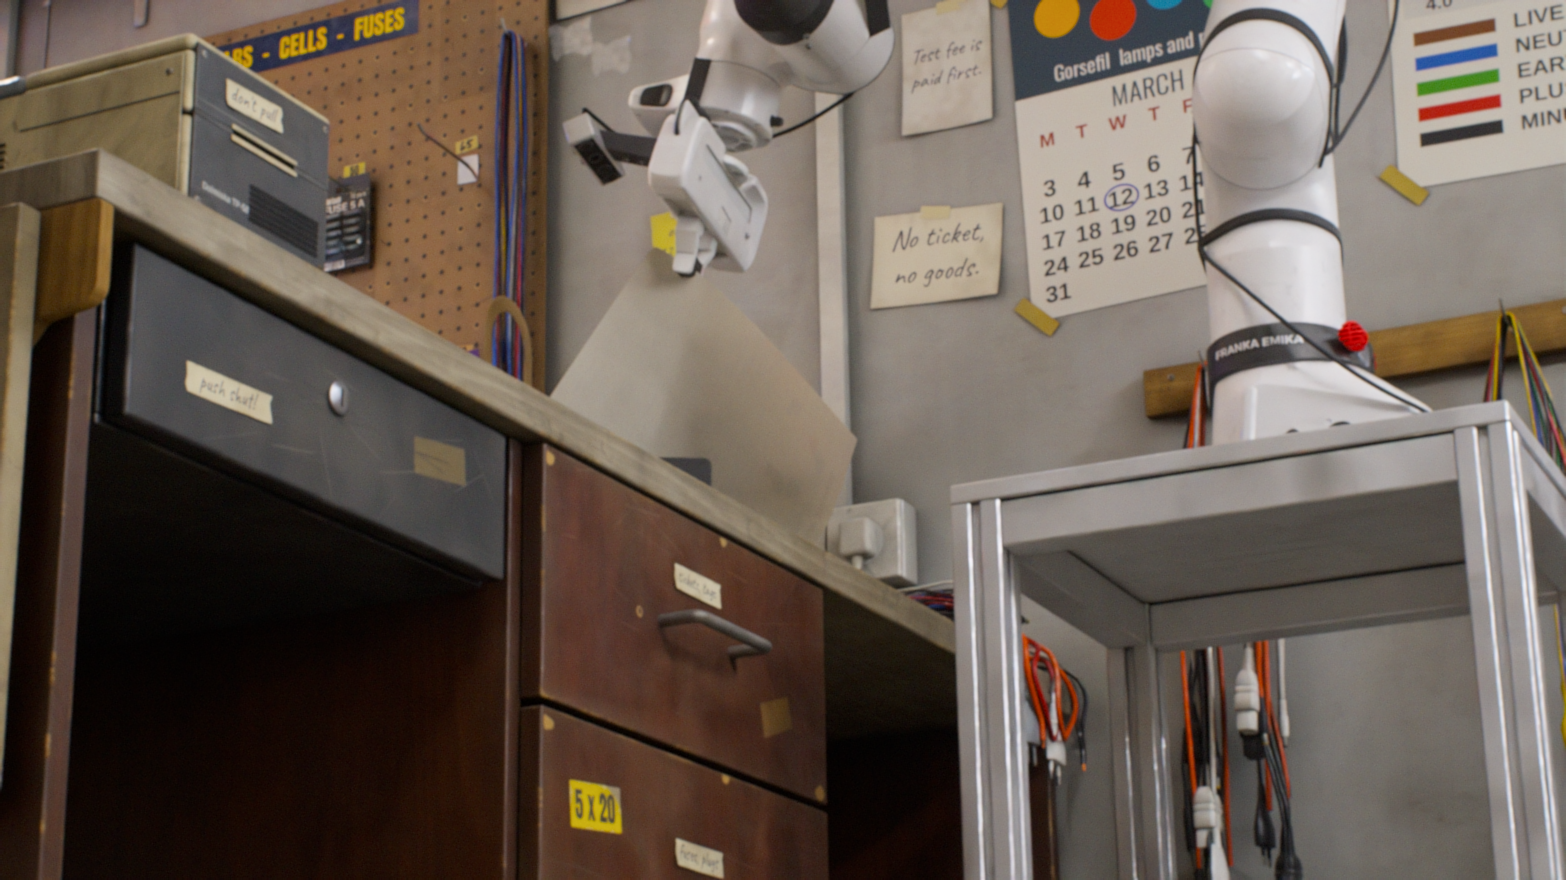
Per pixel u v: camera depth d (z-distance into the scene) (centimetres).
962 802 217.1
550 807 197.8
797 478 252.8
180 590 199.6
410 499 190.5
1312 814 279.1
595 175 268.9
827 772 300.6
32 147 182.1
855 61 260.0
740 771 224.6
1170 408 295.5
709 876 217.1
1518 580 203.9
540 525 203.1
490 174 341.7
